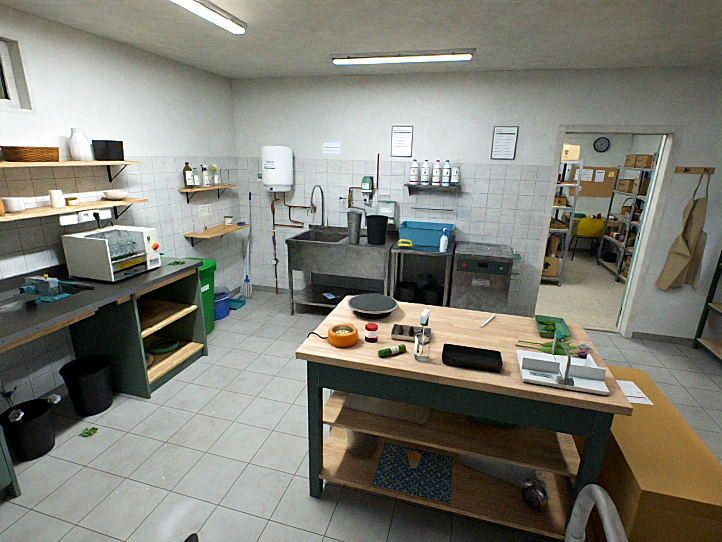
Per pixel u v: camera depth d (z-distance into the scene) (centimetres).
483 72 375.7
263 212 482.5
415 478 202.2
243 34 276.1
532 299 422.5
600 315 463.9
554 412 158.7
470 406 168.4
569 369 160.9
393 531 191.1
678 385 322.5
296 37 280.0
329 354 178.4
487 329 208.6
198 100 398.3
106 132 302.9
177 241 389.4
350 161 434.9
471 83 381.1
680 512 142.6
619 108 354.3
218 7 224.2
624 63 330.4
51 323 208.1
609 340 400.0
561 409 157.6
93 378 260.0
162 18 246.7
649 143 635.3
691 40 263.6
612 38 263.7
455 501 189.4
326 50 313.2
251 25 255.9
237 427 260.2
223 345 369.3
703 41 265.1
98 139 297.1
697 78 333.4
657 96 344.3
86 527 189.1
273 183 428.9
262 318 431.4
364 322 213.3
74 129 264.3
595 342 394.8
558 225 548.6
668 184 359.7
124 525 190.6
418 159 414.7
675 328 392.6
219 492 210.4
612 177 729.7
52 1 222.5
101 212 281.4
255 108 448.1
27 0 222.0
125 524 191.1
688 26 236.7
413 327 197.0
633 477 150.9
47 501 202.4
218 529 189.8
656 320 395.3
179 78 370.3
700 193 355.5
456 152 402.5
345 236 451.0
